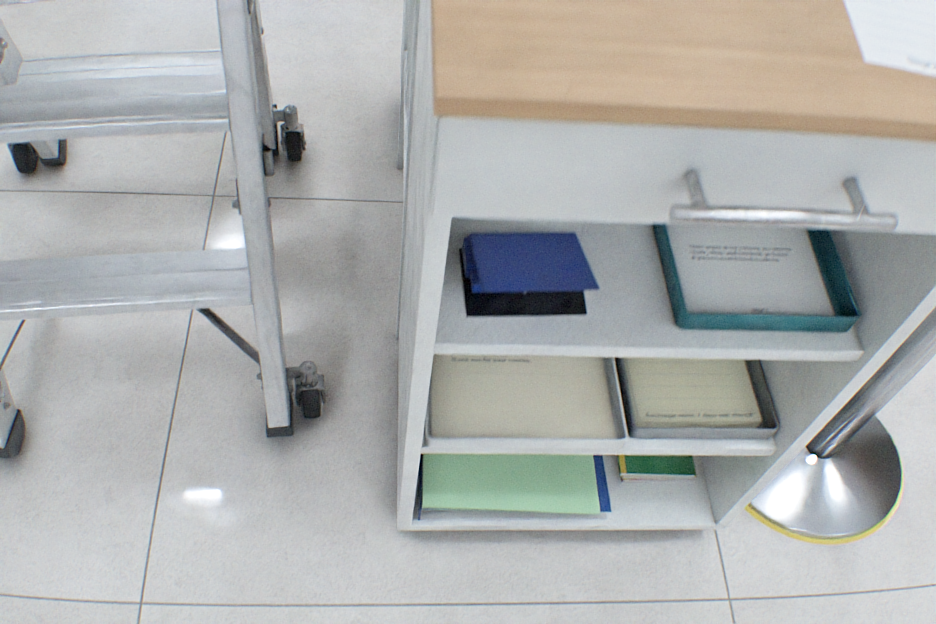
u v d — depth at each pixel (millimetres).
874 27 588
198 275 1157
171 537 1227
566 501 1181
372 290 1528
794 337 858
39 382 1358
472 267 844
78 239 1539
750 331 858
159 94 1018
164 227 1574
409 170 1068
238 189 1050
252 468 1303
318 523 1259
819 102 530
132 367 1390
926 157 578
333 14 2010
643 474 1231
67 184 1617
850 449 1372
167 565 1202
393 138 1771
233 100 985
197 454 1308
